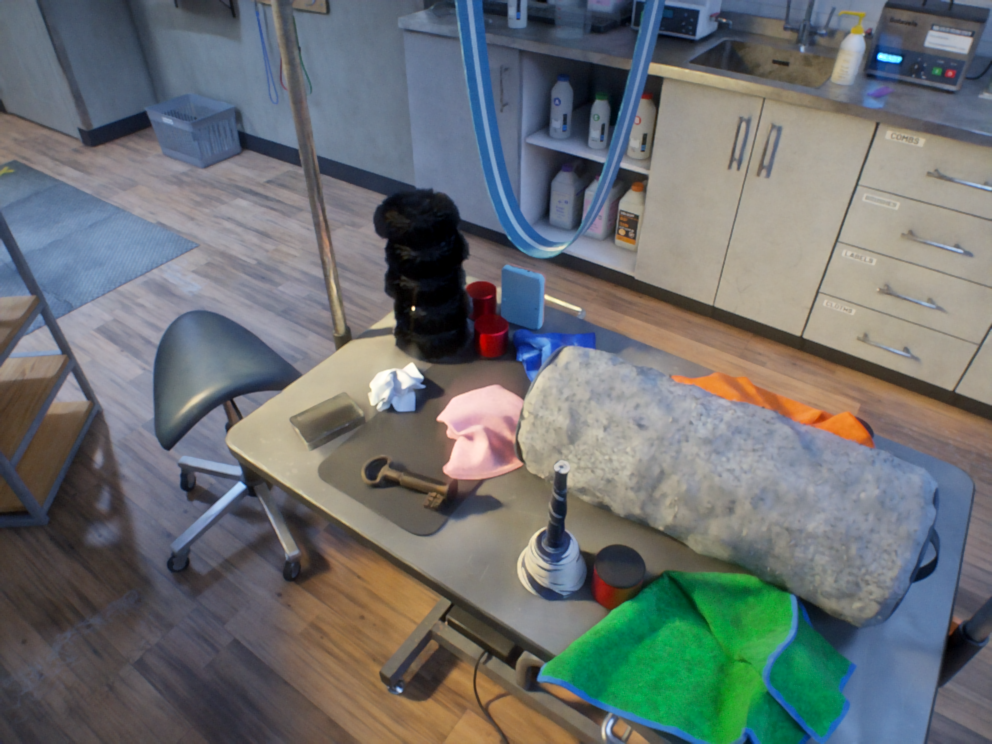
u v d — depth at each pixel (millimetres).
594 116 2375
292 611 1616
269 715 1425
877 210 1914
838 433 944
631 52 2133
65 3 3448
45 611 1604
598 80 2784
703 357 2362
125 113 3959
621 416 794
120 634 1563
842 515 692
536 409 833
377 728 1408
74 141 3954
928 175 1748
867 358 2184
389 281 1081
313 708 1438
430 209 1009
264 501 1717
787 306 2253
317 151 3467
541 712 1381
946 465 971
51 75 3707
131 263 2837
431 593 1656
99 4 3592
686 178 2212
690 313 2565
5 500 1786
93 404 2110
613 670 735
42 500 1800
